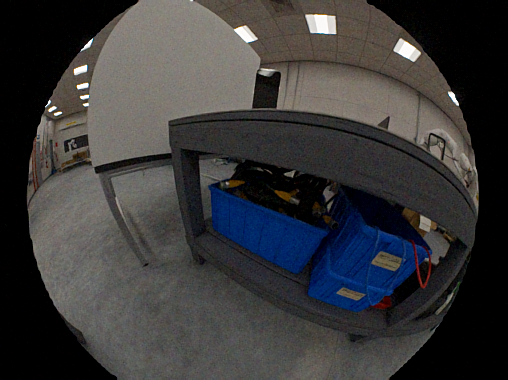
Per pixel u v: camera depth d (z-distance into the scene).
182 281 0.596
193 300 0.513
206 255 0.582
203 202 1.479
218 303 0.528
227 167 3.410
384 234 0.182
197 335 0.356
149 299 0.435
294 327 0.435
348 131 0.149
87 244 0.499
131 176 1.992
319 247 0.526
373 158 0.141
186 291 0.548
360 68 1.532
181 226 1.030
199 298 0.531
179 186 0.482
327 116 0.157
